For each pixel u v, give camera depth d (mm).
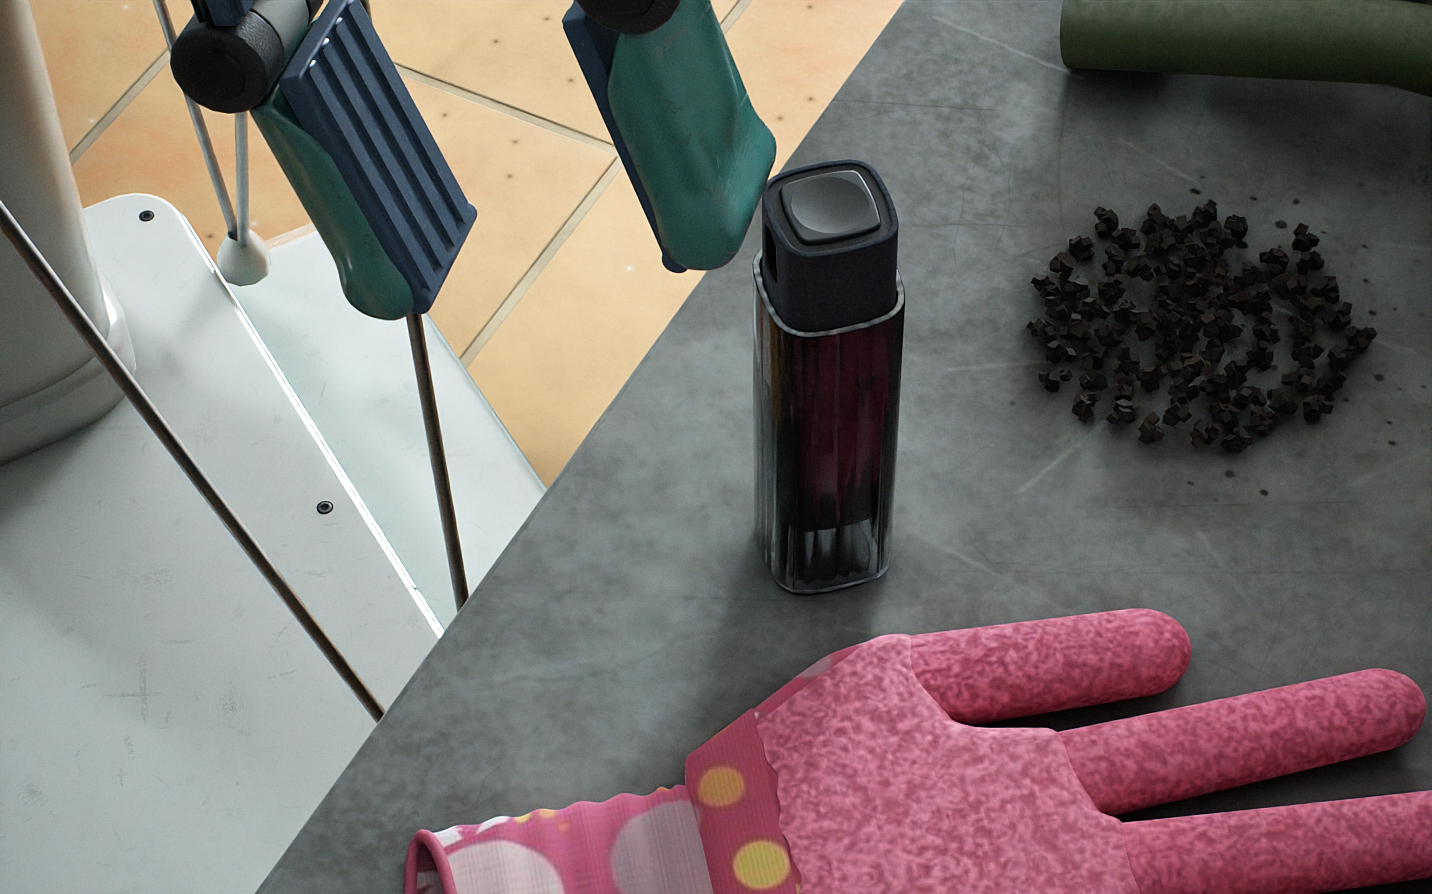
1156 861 640
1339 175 783
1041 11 822
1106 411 734
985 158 787
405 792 667
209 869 1390
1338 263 764
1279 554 706
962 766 653
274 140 434
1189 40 782
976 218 774
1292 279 743
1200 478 721
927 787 650
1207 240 753
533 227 1941
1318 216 774
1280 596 699
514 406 1848
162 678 1457
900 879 635
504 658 690
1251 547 708
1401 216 774
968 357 745
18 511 1521
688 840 646
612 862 643
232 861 1392
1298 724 661
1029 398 737
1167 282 751
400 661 1462
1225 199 778
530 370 1865
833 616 696
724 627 695
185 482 1532
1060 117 796
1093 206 776
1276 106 799
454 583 1272
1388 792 665
